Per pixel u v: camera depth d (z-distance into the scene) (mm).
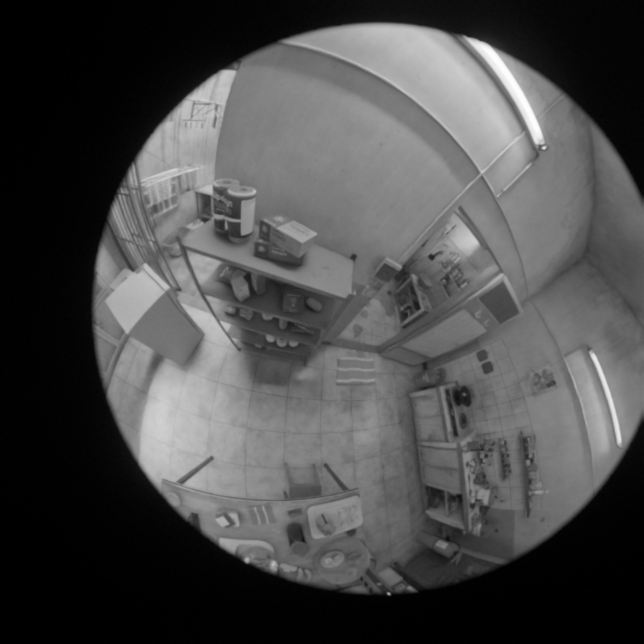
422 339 1796
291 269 535
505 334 1586
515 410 1113
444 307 1465
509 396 1256
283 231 419
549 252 765
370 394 1809
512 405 1173
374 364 2134
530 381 1094
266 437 863
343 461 1094
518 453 799
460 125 267
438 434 1433
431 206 603
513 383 1278
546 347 1055
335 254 762
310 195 513
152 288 296
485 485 837
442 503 948
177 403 441
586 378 525
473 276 2276
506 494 556
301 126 259
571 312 849
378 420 1632
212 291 493
